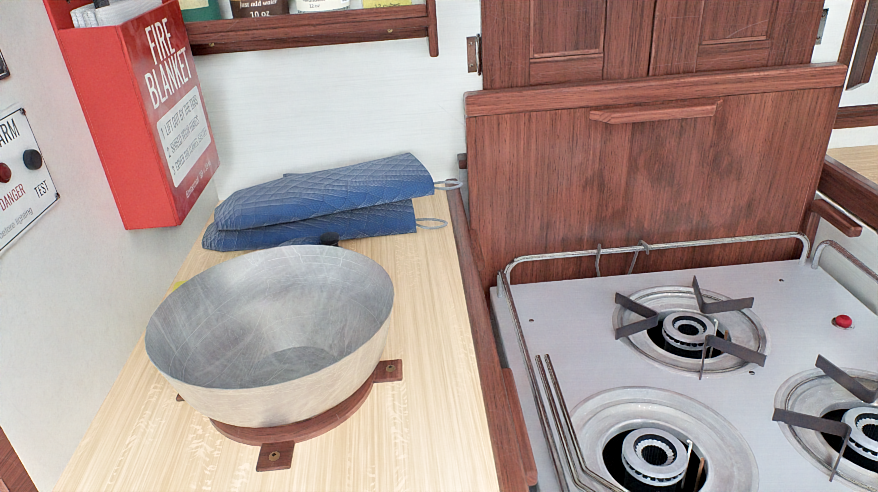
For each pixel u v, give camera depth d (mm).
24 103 491
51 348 498
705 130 874
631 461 623
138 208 627
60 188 530
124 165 604
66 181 540
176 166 641
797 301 838
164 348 529
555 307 861
